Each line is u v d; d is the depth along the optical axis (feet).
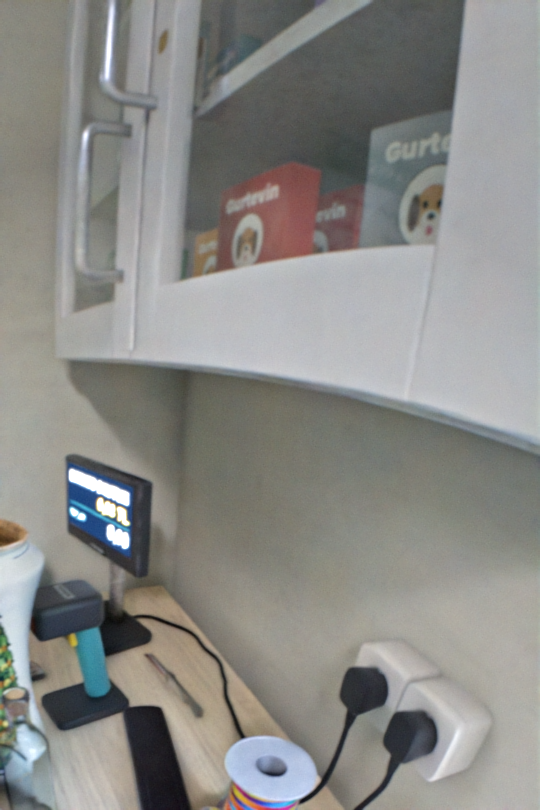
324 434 1.625
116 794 1.812
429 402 0.441
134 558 2.137
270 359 0.665
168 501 2.918
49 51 1.153
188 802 1.701
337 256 0.476
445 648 1.365
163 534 3.046
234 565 2.461
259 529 2.176
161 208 0.826
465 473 1.148
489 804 1.302
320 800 1.848
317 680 2.010
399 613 1.512
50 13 1.017
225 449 2.286
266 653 2.347
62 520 2.768
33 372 2.200
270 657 2.321
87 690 2.122
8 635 1.456
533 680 1.106
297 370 0.618
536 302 0.295
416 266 0.387
